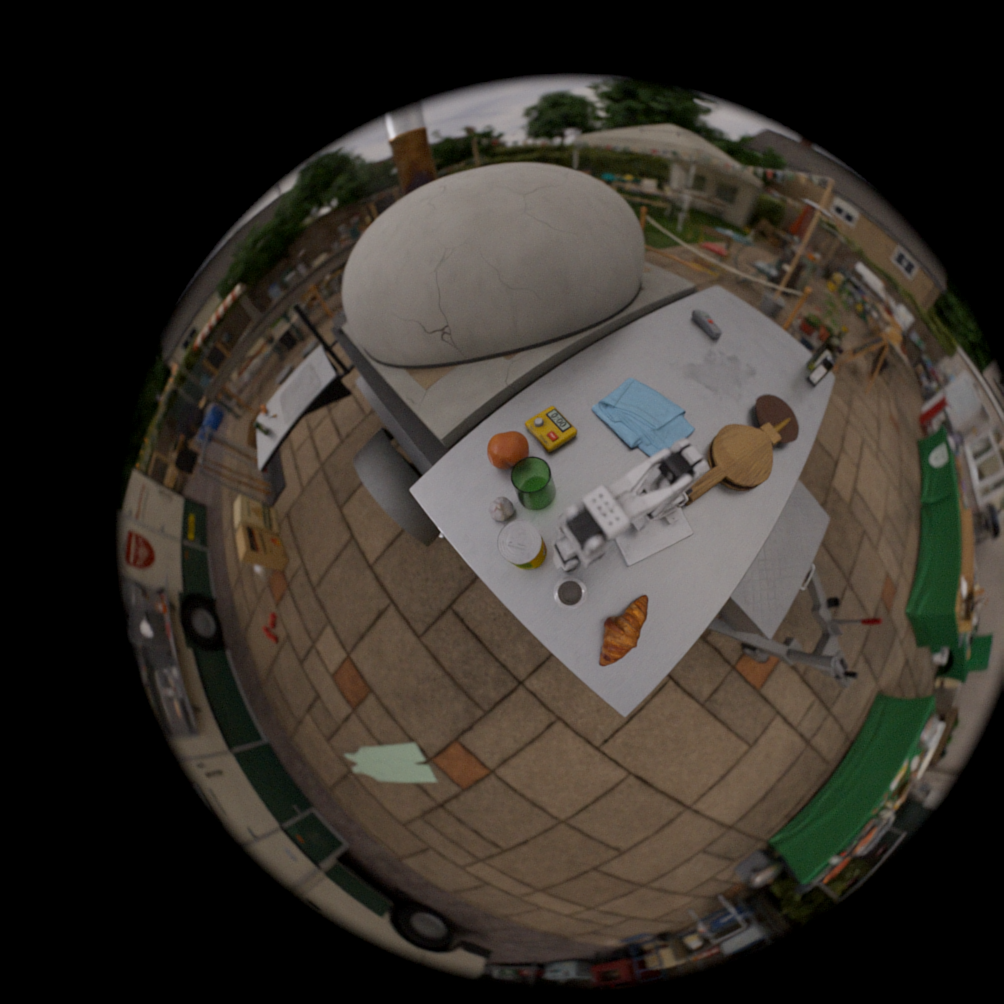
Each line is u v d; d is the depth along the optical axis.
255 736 0.916
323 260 1.547
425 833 1.040
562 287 0.545
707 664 1.412
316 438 1.827
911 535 1.591
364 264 0.371
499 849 1.046
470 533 0.572
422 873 0.849
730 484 0.587
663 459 0.319
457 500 0.590
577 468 0.607
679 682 1.392
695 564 0.555
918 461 1.880
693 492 0.551
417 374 0.693
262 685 1.233
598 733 1.322
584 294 0.593
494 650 1.442
